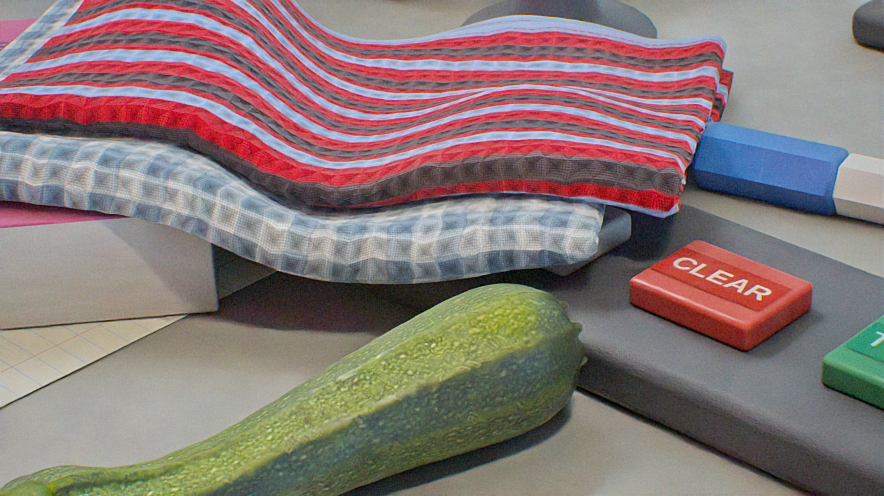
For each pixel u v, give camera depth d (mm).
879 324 552
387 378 530
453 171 597
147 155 604
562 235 581
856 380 535
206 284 618
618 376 565
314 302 628
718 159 667
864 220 656
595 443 559
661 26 792
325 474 522
